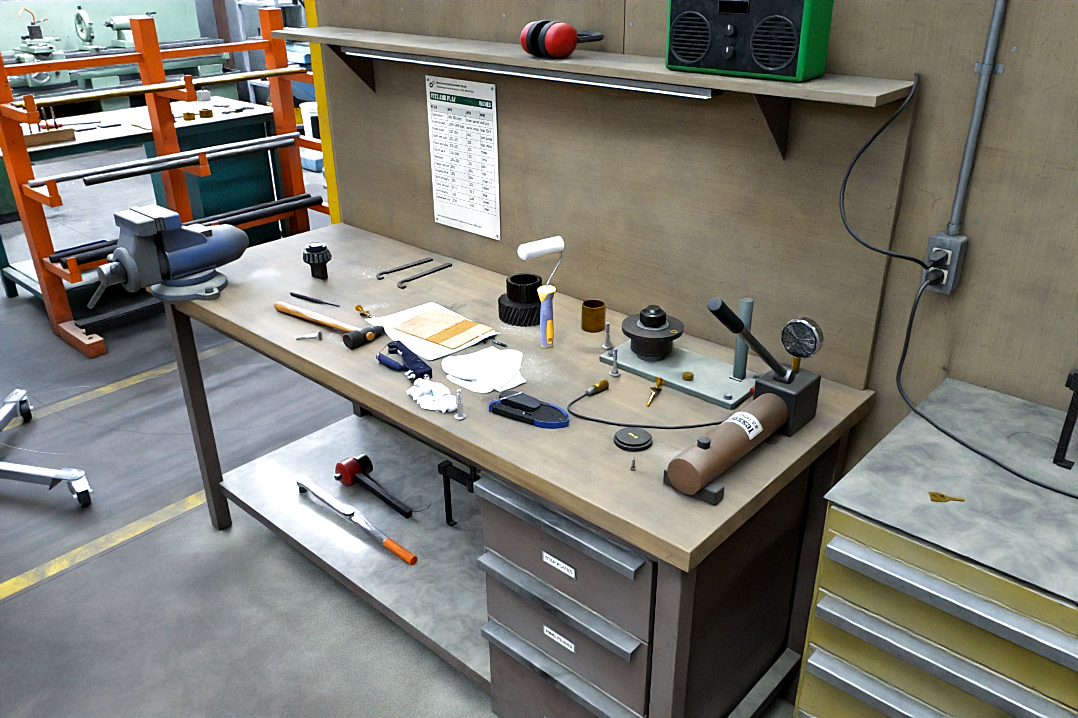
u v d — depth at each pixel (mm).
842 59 1671
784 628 2123
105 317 4294
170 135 4417
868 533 1339
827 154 1731
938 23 1537
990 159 1554
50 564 2747
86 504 3007
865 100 1467
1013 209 1555
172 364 4033
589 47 2064
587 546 1556
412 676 2317
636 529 1443
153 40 4221
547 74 1933
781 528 1899
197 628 2486
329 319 2166
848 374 1863
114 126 4567
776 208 1847
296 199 4944
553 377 1925
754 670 2044
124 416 3598
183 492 3099
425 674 2323
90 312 4609
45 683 2307
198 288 2369
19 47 7931
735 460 1541
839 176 1730
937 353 1739
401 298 2355
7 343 4263
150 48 4221
